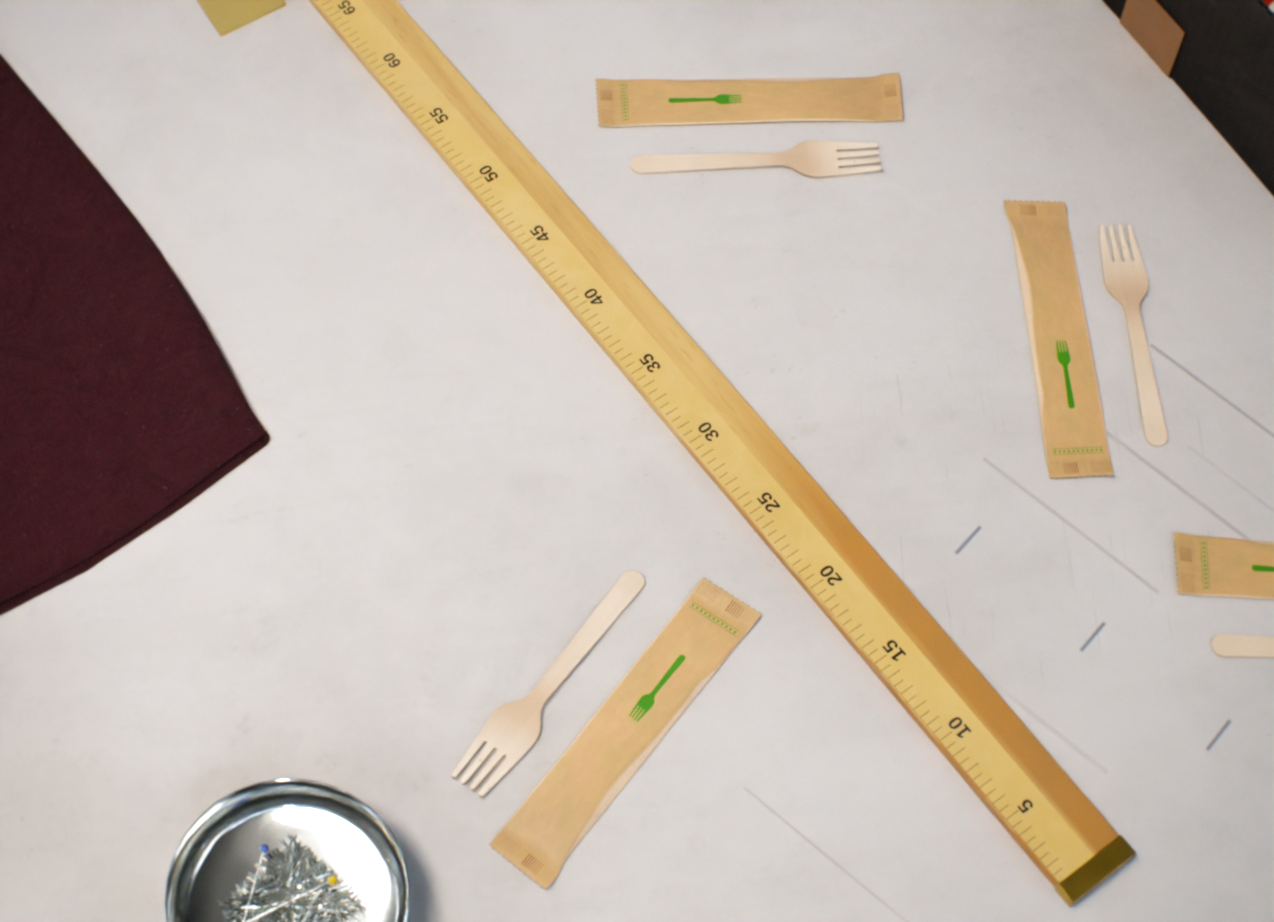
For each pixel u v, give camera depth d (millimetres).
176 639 982
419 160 1122
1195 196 1126
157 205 1104
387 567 1004
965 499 1030
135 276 1073
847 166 1127
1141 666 989
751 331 1075
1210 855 942
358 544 1009
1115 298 1089
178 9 1172
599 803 945
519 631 990
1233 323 1086
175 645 980
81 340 1054
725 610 996
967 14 1184
